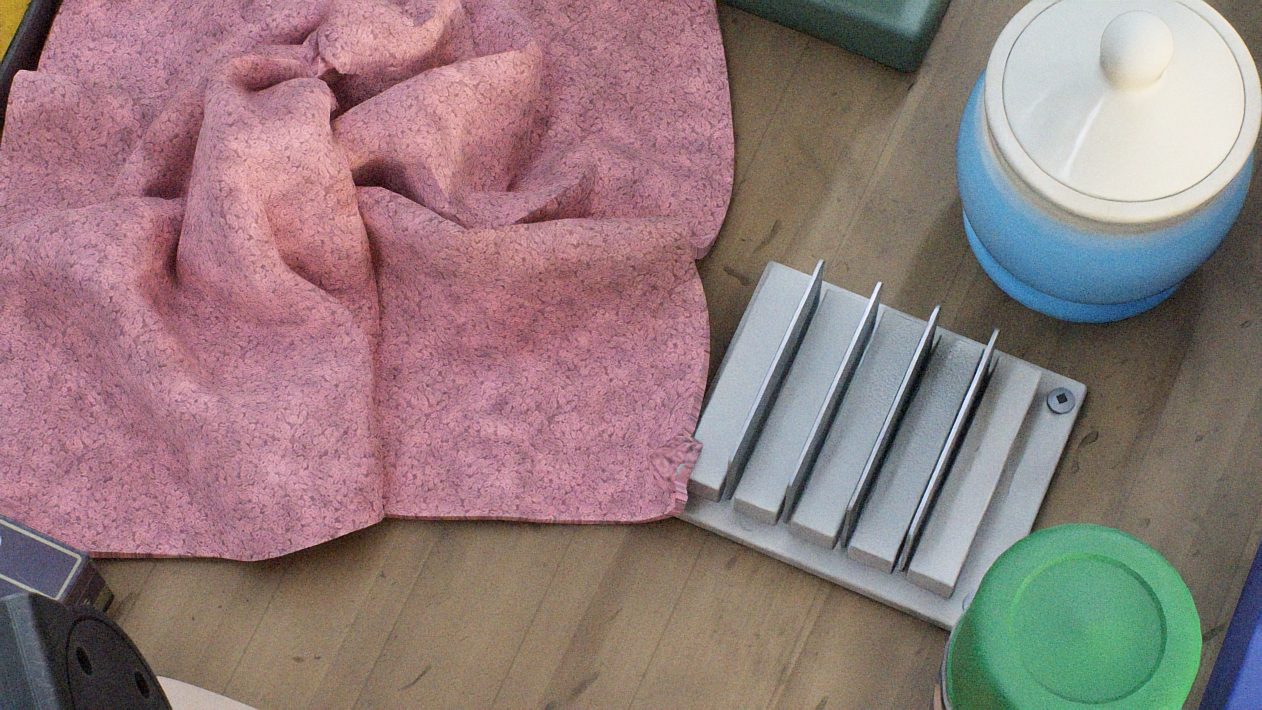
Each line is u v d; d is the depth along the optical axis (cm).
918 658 91.7
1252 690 80.9
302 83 92.9
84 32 100.3
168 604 92.6
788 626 92.1
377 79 94.7
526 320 94.0
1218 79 89.2
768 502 91.5
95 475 94.0
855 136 99.3
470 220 93.3
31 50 99.4
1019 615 71.5
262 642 92.1
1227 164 88.7
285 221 93.0
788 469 92.0
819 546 92.4
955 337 95.3
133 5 101.1
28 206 97.9
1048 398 94.3
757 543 92.5
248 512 91.5
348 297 94.8
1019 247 91.7
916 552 90.8
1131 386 95.4
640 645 91.9
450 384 95.1
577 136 98.8
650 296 93.2
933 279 97.1
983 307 96.6
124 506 93.5
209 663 91.8
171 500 93.6
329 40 93.7
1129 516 93.5
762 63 100.5
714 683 91.4
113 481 93.9
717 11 100.4
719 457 92.2
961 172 93.3
